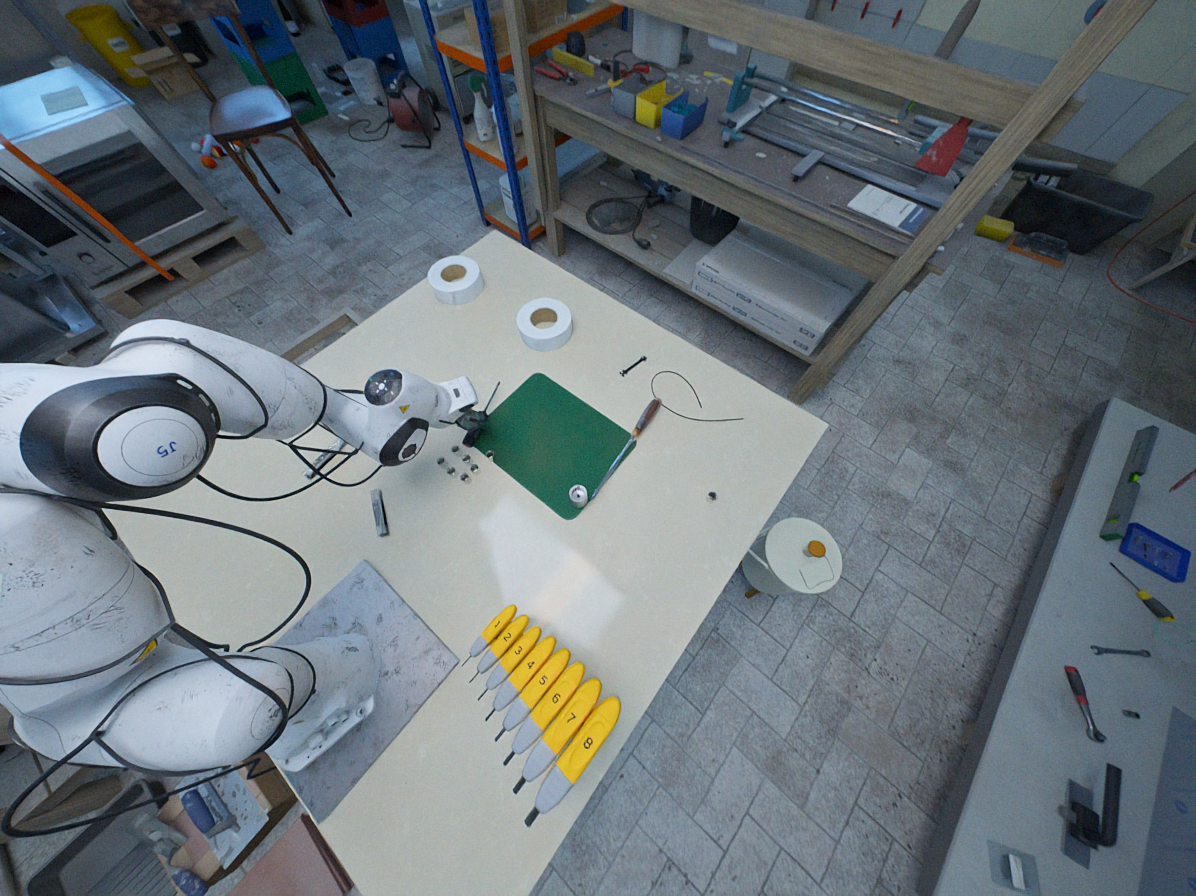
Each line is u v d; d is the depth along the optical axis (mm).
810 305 1563
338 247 2354
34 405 283
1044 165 1064
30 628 303
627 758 1257
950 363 1942
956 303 2118
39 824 1070
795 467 938
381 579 816
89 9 3005
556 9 1670
